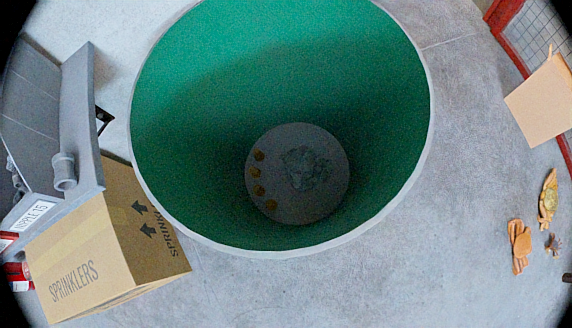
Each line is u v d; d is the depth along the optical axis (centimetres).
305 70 61.8
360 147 69.6
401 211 82.2
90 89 31.1
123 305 80.6
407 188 28.6
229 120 68.0
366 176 59.8
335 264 80.3
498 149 83.6
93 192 27.7
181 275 77.6
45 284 51.0
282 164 87.0
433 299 75.1
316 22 45.6
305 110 81.3
